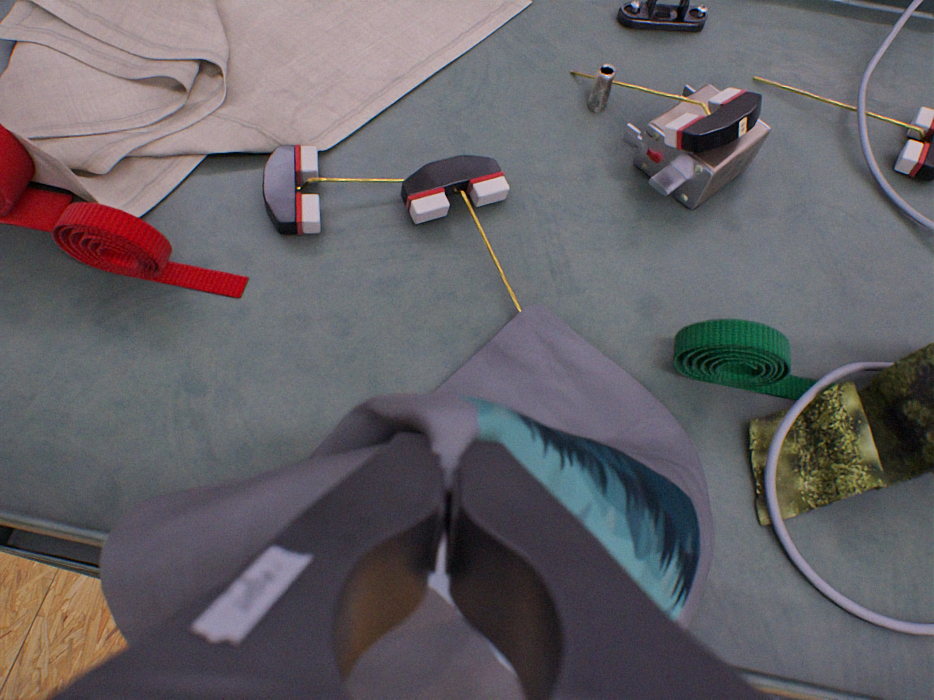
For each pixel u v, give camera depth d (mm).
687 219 342
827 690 219
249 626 77
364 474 109
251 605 80
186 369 287
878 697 241
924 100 397
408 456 115
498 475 113
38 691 957
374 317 304
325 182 340
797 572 261
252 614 79
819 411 275
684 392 295
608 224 338
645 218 341
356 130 359
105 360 287
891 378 271
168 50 366
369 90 371
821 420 273
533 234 332
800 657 246
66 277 305
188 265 311
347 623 93
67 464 264
